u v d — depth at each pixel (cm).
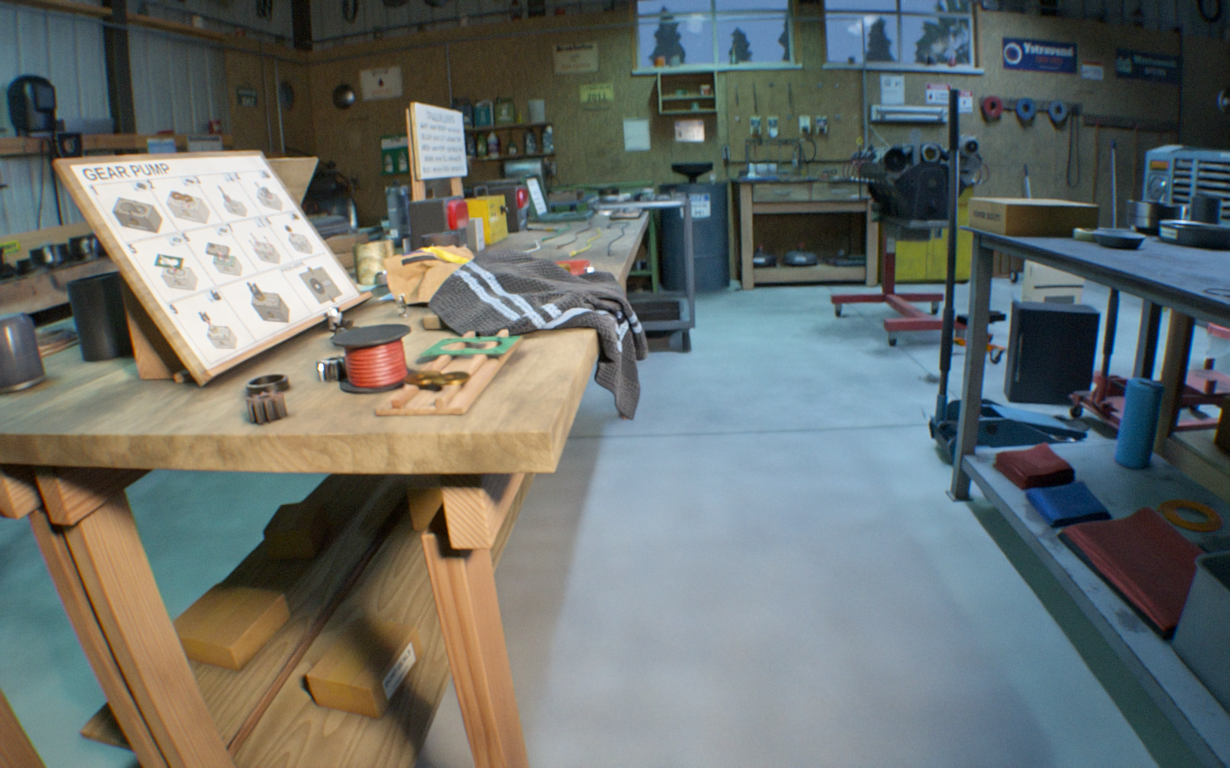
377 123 591.0
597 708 132.9
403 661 111.8
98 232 63.3
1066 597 149.8
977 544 178.7
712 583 174.3
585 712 131.9
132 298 70.3
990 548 175.9
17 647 141.7
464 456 52.9
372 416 56.7
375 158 601.0
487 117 567.2
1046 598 150.9
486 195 196.6
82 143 315.7
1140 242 136.4
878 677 134.1
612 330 84.6
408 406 56.9
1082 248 138.2
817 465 237.6
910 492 212.4
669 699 134.3
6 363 71.0
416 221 148.1
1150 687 100.6
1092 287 522.8
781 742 120.0
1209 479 164.7
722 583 174.0
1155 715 107.9
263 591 128.9
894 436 256.6
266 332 82.0
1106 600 123.5
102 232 63.5
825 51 547.4
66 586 69.3
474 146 570.4
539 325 81.2
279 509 160.4
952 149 202.1
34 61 287.0
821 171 579.3
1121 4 517.6
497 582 179.8
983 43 531.8
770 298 522.8
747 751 118.7
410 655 114.4
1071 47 523.2
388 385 64.1
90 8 313.5
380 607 134.0
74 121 311.2
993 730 114.4
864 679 134.1
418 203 146.9
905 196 354.0
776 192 529.0
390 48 569.5
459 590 63.5
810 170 579.8
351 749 96.0
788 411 290.3
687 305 436.6
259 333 80.6
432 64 572.4
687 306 433.7
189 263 74.8
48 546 67.6
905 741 115.9
